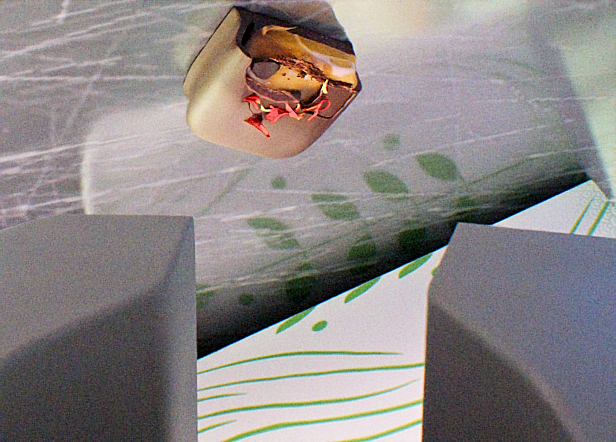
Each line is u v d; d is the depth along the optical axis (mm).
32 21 236
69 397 77
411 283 277
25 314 79
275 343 284
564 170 287
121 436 83
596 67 265
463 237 100
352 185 281
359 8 244
